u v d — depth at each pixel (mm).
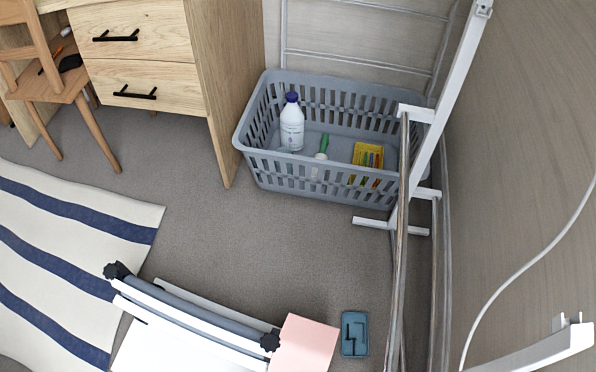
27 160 1235
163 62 765
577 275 378
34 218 1063
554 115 512
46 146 1287
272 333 662
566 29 453
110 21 679
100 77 832
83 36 719
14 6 573
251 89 1237
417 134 1121
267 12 1194
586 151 405
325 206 1175
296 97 1116
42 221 1060
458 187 997
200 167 1250
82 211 1100
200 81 805
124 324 891
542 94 560
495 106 794
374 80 1356
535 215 542
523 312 505
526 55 631
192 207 1148
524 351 232
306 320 732
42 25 1130
